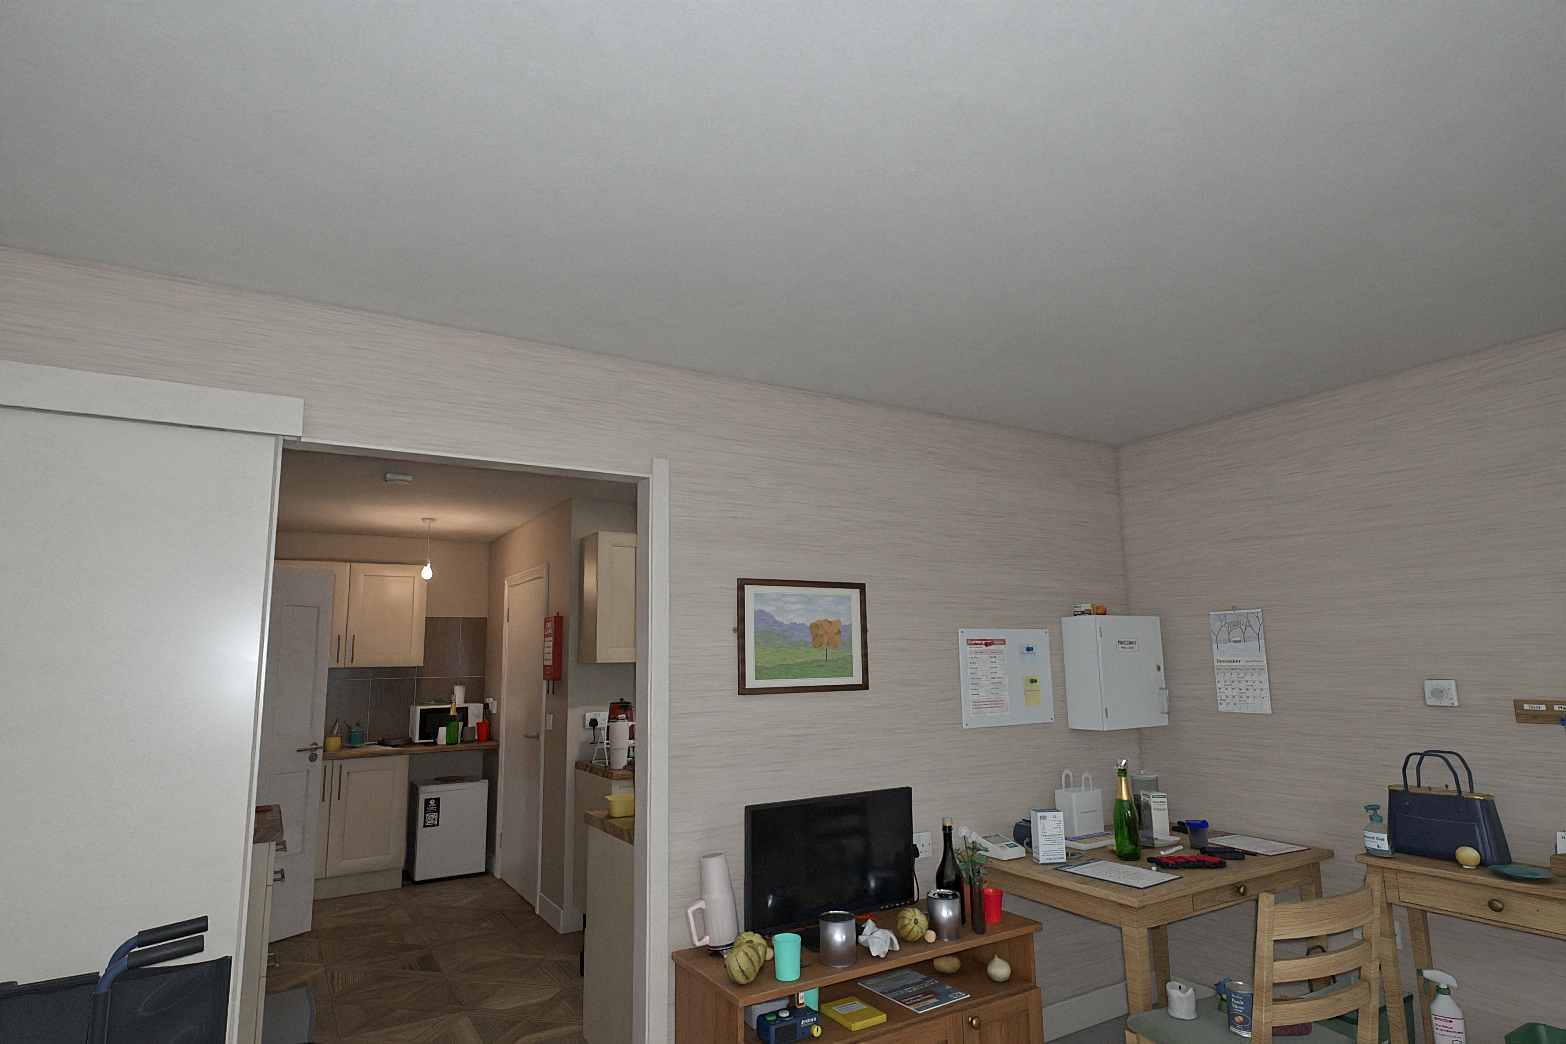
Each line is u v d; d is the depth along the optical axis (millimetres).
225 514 2022
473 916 4895
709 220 1853
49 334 1940
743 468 2853
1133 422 3529
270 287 2147
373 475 4270
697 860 2576
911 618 3144
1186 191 1772
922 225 1890
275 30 1285
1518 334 2620
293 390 2181
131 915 1835
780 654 2820
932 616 3199
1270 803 3225
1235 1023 2192
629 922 2685
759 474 2883
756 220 1856
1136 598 3774
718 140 1569
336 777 5401
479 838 5848
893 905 2669
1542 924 2313
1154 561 3709
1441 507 2816
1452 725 2754
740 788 2685
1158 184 1743
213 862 1920
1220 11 1279
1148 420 3503
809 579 2931
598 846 2967
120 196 1728
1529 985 2555
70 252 1955
